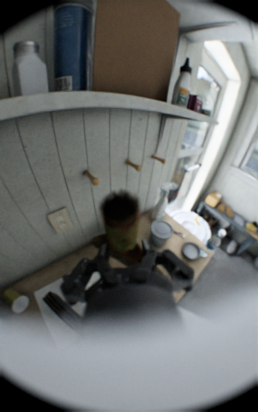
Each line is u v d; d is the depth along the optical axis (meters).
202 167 1.412
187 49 0.275
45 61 0.137
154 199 0.832
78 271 0.122
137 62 0.159
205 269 1.402
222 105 0.909
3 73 0.103
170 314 0.054
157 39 0.137
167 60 0.183
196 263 0.587
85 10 0.065
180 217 1.314
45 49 0.119
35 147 0.241
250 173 1.310
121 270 0.125
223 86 0.750
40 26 0.079
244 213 1.526
